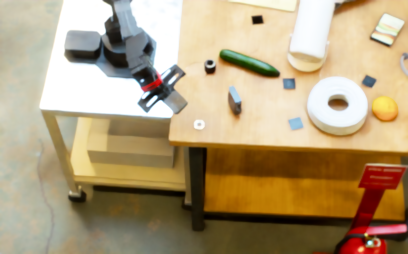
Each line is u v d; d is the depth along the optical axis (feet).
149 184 9.218
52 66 8.094
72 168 9.140
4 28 11.280
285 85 7.562
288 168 9.289
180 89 7.571
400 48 7.794
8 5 11.500
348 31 7.911
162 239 9.568
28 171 10.074
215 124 7.362
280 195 9.108
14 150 10.236
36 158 10.171
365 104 7.259
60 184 9.972
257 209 9.019
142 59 6.287
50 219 9.723
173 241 9.553
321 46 7.395
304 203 9.051
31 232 9.636
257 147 7.289
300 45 7.370
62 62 8.119
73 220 9.712
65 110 7.827
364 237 7.955
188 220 9.695
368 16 8.007
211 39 7.878
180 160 9.319
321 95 7.298
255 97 7.513
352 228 8.623
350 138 7.267
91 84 7.973
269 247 9.499
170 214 9.740
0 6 11.492
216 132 7.317
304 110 7.431
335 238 9.550
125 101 7.862
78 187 9.561
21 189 9.942
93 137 9.115
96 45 8.008
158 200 9.841
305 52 7.357
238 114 7.416
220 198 9.096
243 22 7.985
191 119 7.394
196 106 7.468
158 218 9.713
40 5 11.493
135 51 6.342
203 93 7.544
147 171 9.248
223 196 9.109
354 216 8.384
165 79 6.611
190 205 9.608
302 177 9.225
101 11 8.463
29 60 10.982
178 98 6.351
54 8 11.461
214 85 7.590
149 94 6.609
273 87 7.570
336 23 7.965
